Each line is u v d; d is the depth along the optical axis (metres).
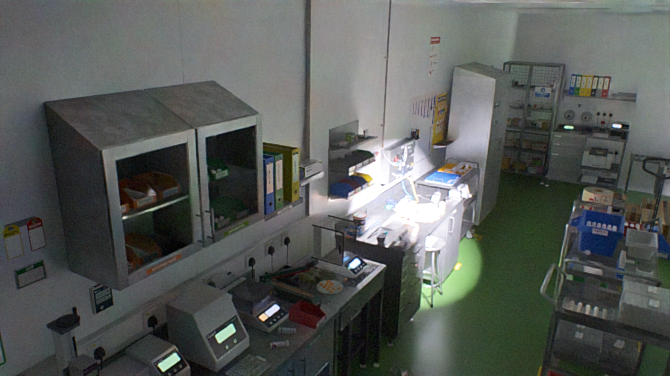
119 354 2.440
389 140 4.874
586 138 8.160
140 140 1.984
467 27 6.365
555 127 8.533
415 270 4.134
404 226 4.242
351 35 3.886
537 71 8.450
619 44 7.763
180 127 2.179
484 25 7.015
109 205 1.899
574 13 7.957
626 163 8.134
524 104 8.172
